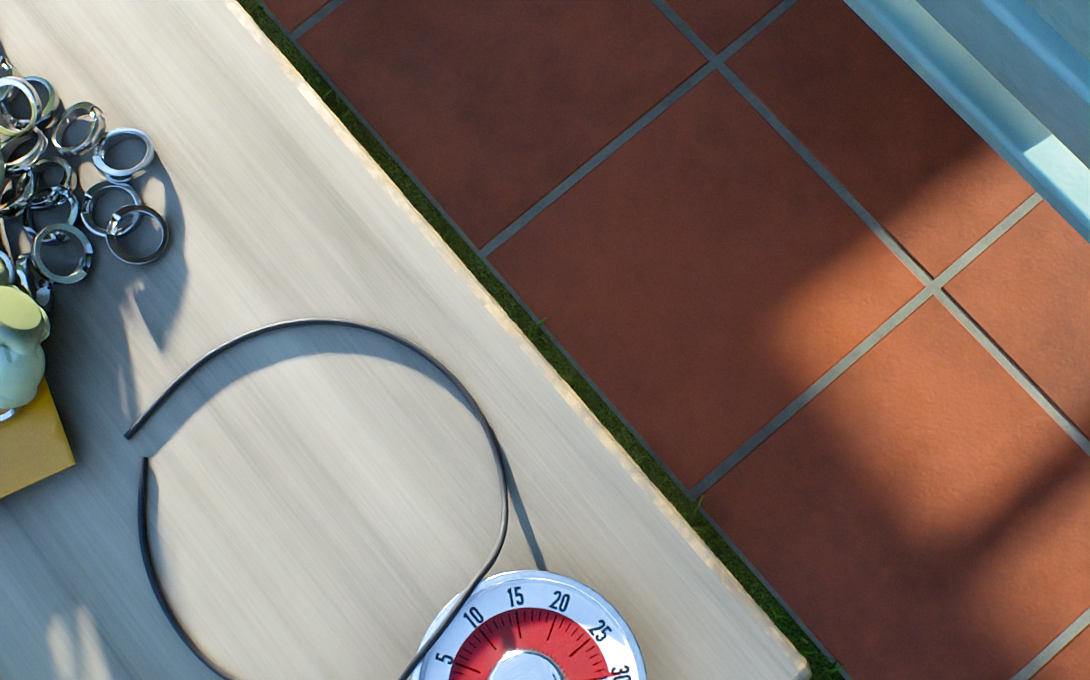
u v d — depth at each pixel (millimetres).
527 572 450
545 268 1273
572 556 473
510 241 1282
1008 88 685
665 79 1311
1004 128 794
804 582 1191
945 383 1224
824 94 1297
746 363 1240
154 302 505
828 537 1198
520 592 451
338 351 496
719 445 1224
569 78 1317
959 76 803
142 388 497
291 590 476
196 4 533
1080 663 1160
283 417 491
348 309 499
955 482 1203
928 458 1209
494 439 482
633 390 1241
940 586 1182
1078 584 1175
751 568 1198
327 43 1343
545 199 1292
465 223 1289
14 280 498
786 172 1281
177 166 517
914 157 1276
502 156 1303
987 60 680
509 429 485
